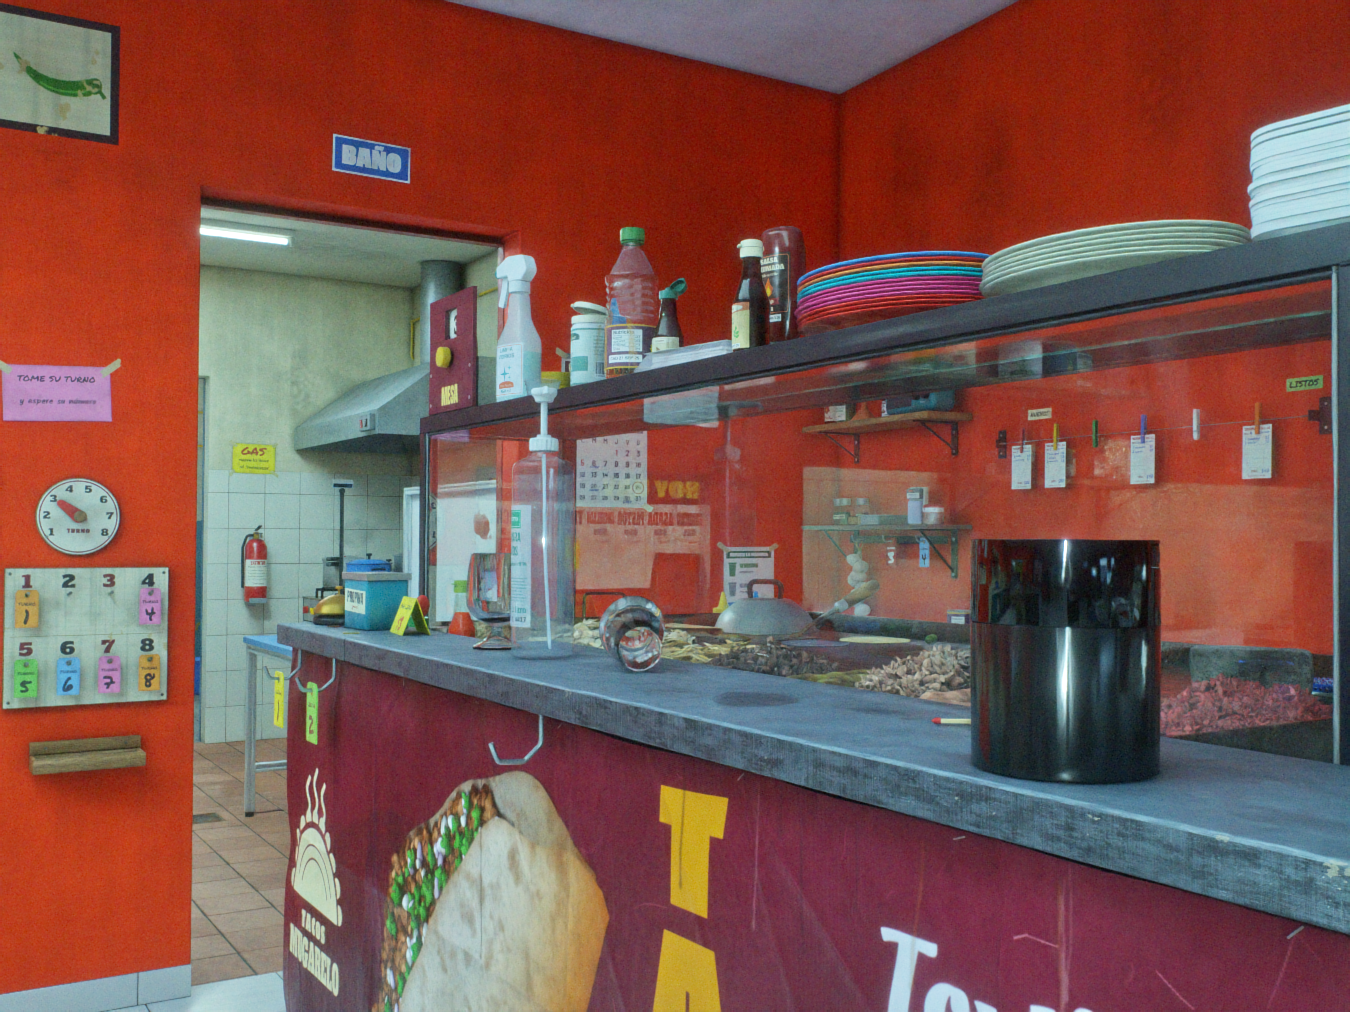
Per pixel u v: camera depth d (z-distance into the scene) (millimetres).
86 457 3187
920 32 3912
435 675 1598
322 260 7196
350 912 1921
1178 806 732
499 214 3780
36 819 3118
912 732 1008
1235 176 3020
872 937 924
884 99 4231
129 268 3246
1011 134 3695
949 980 857
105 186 3219
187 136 3323
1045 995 788
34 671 3084
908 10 3750
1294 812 718
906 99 4128
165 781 3273
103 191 3216
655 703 1175
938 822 844
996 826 799
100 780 3194
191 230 3325
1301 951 657
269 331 7522
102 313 3211
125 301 3240
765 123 4290
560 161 3887
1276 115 2925
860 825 938
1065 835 753
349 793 1934
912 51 4064
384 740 1803
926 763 868
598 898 1271
